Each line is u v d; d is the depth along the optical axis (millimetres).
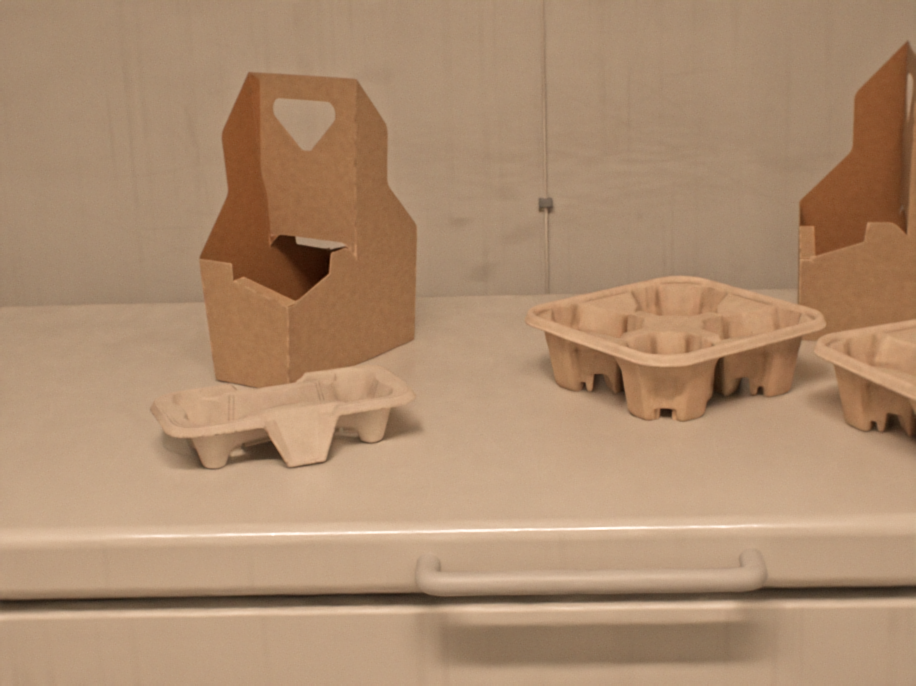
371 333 1673
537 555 1276
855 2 1881
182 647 1316
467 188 1956
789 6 1885
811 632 1293
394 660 1313
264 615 1306
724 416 1486
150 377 1649
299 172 1637
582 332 1503
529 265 1980
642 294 1659
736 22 1892
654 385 1466
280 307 1559
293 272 1716
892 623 1288
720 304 1610
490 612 1298
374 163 1620
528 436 1454
